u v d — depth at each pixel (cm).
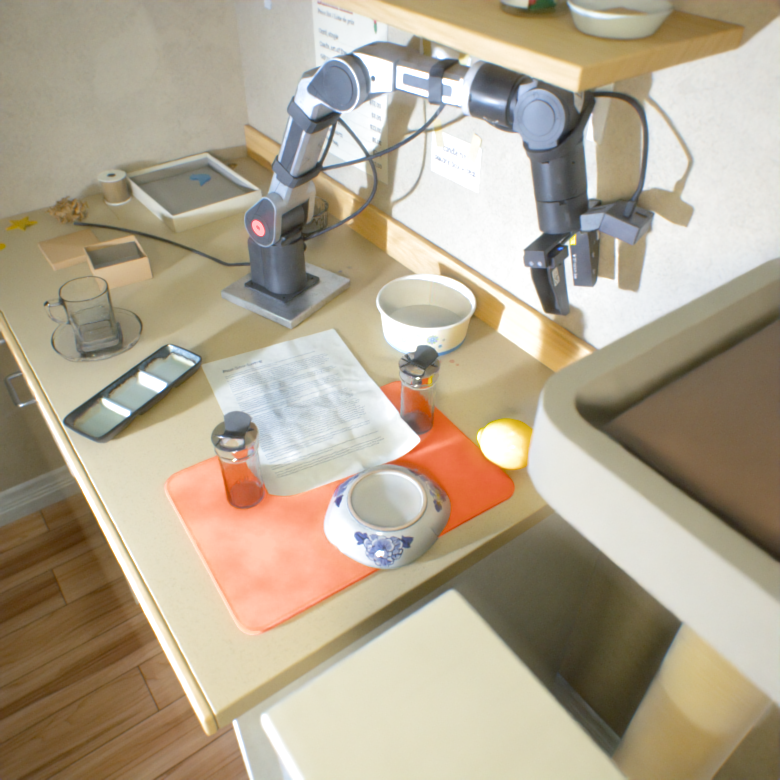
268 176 151.7
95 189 144.4
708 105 69.0
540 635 113.3
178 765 131.7
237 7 140.4
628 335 52.5
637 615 108.9
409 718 48.0
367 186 125.9
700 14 66.3
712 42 61.5
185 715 138.8
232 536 78.2
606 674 122.3
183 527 79.7
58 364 102.0
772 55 62.5
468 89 74.9
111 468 86.5
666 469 44.7
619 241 84.3
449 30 63.5
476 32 61.2
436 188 109.7
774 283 58.9
